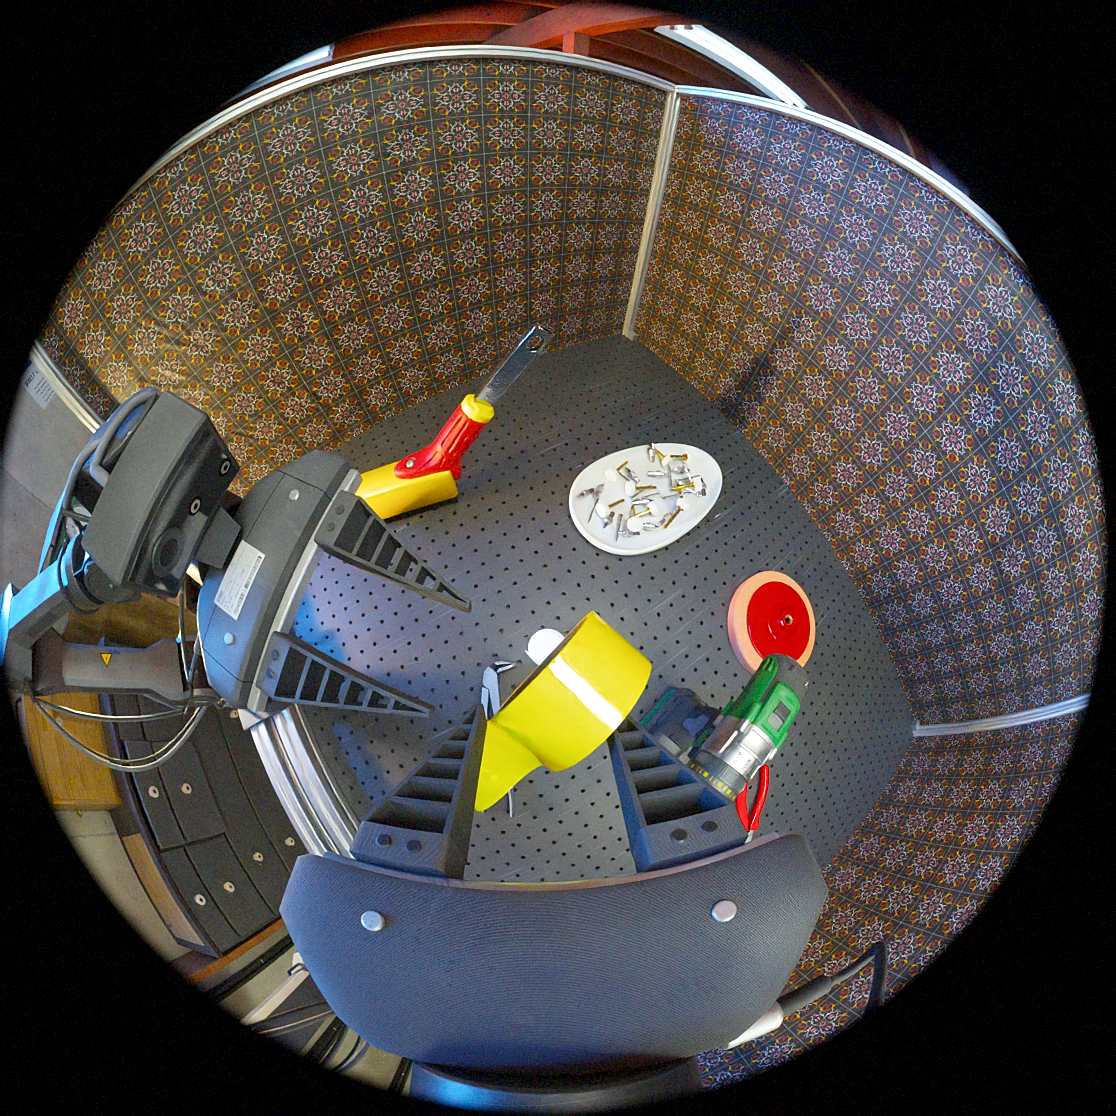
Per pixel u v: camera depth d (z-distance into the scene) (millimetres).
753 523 535
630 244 480
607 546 482
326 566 481
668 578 492
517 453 567
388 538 142
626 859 335
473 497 533
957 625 263
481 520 518
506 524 516
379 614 457
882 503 376
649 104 155
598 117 186
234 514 120
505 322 551
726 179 243
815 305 305
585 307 604
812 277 275
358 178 177
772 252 299
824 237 205
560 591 480
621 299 622
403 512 458
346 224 233
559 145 235
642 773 89
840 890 203
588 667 115
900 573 378
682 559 504
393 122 116
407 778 88
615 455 545
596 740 107
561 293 544
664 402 634
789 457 534
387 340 451
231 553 113
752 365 494
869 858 215
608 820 361
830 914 169
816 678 432
